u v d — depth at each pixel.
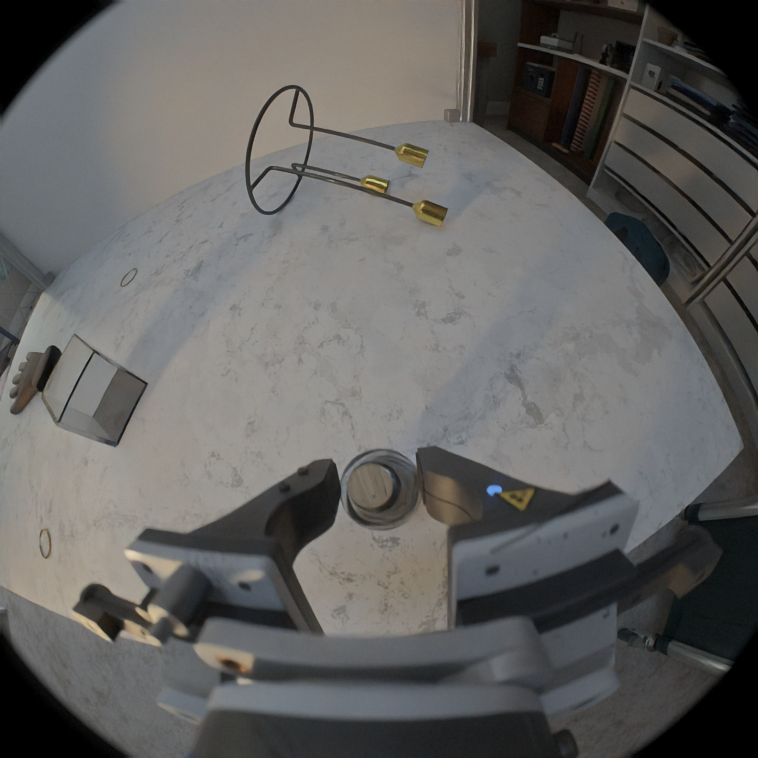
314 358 0.233
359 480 0.093
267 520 0.074
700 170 0.599
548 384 0.202
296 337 0.245
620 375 0.197
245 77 0.311
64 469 0.210
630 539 0.141
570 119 1.383
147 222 0.428
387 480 0.092
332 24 0.260
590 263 0.253
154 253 0.358
